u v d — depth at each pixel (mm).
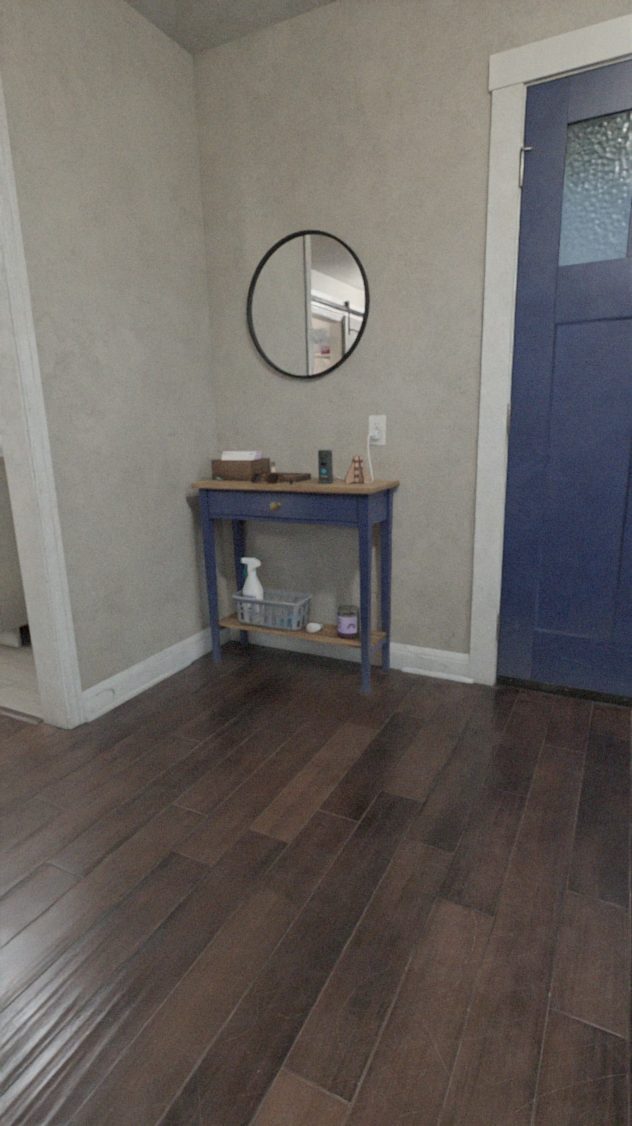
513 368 2062
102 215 2030
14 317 1767
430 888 1347
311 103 2174
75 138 1909
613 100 1770
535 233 1940
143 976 1151
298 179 2259
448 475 2251
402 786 1722
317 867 1419
